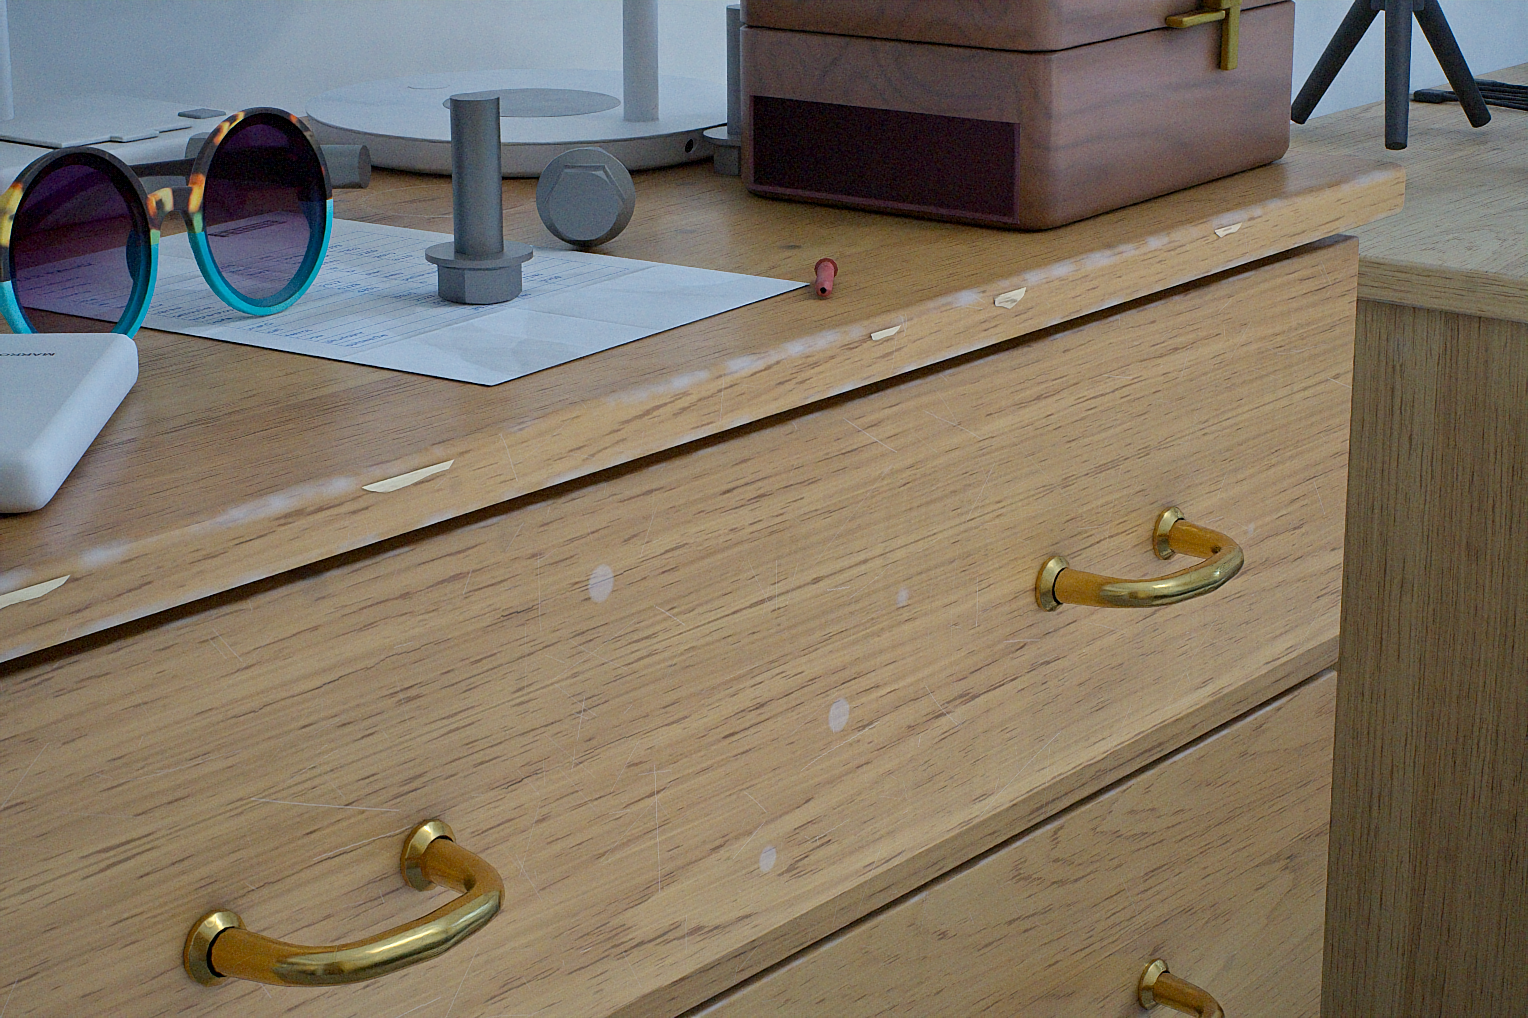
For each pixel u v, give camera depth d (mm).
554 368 925
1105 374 1128
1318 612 1295
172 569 769
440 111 1286
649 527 936
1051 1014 1177
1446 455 1684
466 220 1002
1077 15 1107
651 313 992
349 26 1427
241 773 819
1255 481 1232
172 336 967
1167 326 1157
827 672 1022
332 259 1077
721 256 1083
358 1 1429
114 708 780
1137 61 1147
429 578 863
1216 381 1194
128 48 1327
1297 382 1246
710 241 1108
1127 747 1188
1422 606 1714
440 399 889
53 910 775
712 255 1084
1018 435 1089
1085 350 1115
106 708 778
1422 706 1727
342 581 836
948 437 1055
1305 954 1341
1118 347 1132
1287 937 1324
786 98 1166
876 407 1018
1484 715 1705
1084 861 1177
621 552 927
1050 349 1096
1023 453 1094
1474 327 1657
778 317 990
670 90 1341
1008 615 1104
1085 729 1160
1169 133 1176
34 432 790
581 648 920
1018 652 1114
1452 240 1715
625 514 926
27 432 790
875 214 1156
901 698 1059
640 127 1250
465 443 847
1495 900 1726
